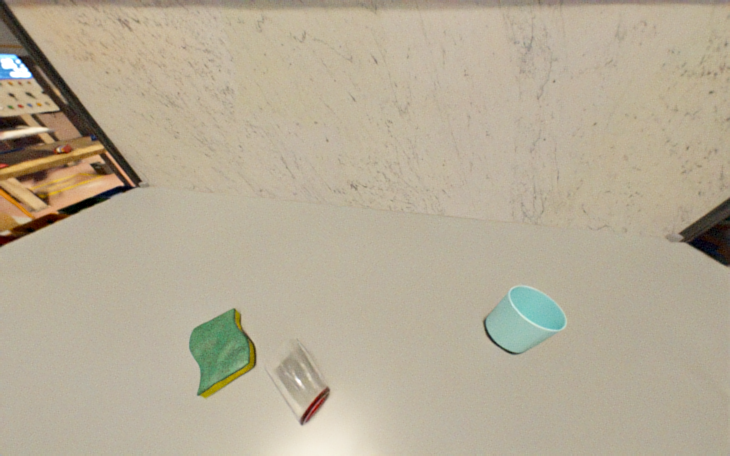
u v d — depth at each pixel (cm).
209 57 46.7
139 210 63.0
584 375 31.1
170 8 42.3
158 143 63.4
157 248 50.2
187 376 29.8
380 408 27.4
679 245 55.5
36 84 194.2
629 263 49.8
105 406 27.2
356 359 31.9
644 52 36.4
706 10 32.7
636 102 40.8
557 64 38.9
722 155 44.2
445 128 48.6
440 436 25.5
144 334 34.3
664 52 36.1
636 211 54.6
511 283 44.1
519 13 35.6
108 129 62.9
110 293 40.3
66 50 50.4
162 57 48.1
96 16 45.1
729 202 49.3
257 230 56.5
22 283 41.7
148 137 62.5
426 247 52.5
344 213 64.2
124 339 33.7
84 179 268.5
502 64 40.0
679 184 49.0
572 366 32.0
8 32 81.1
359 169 58.7
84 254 48.2
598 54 37.4
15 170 86.1
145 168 70.6
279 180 65.4
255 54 44.9
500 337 32.1
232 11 41.0
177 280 42.9
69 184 256.8
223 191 72.0
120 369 30.4
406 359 32.0
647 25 34.5
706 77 37.3
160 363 31.0
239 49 44.8
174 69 49.4
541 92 41.8
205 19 42.5
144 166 70.1
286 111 51.5
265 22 41.3
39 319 36.0
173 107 55.4
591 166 49.3
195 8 41.6
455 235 56.7
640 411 28.0
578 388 29.8
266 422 26.1
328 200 67.5
